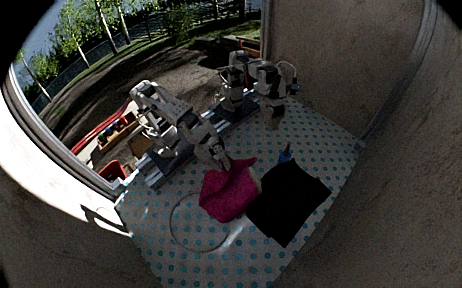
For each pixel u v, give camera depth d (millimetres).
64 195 223
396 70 307
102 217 342
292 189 494
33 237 84
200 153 360
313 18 372
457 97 56
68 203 226
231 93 520
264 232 430
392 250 94
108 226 342
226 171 420
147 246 411
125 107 1003
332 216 362
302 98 685
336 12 302
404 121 231
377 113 439
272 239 427
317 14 350
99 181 393
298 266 303
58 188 211
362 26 284
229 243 423
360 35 314
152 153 516
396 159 195
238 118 588
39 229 106
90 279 160
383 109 411
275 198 483
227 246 419
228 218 425
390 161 216
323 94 592
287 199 473
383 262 95
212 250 413
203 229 441
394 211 128
